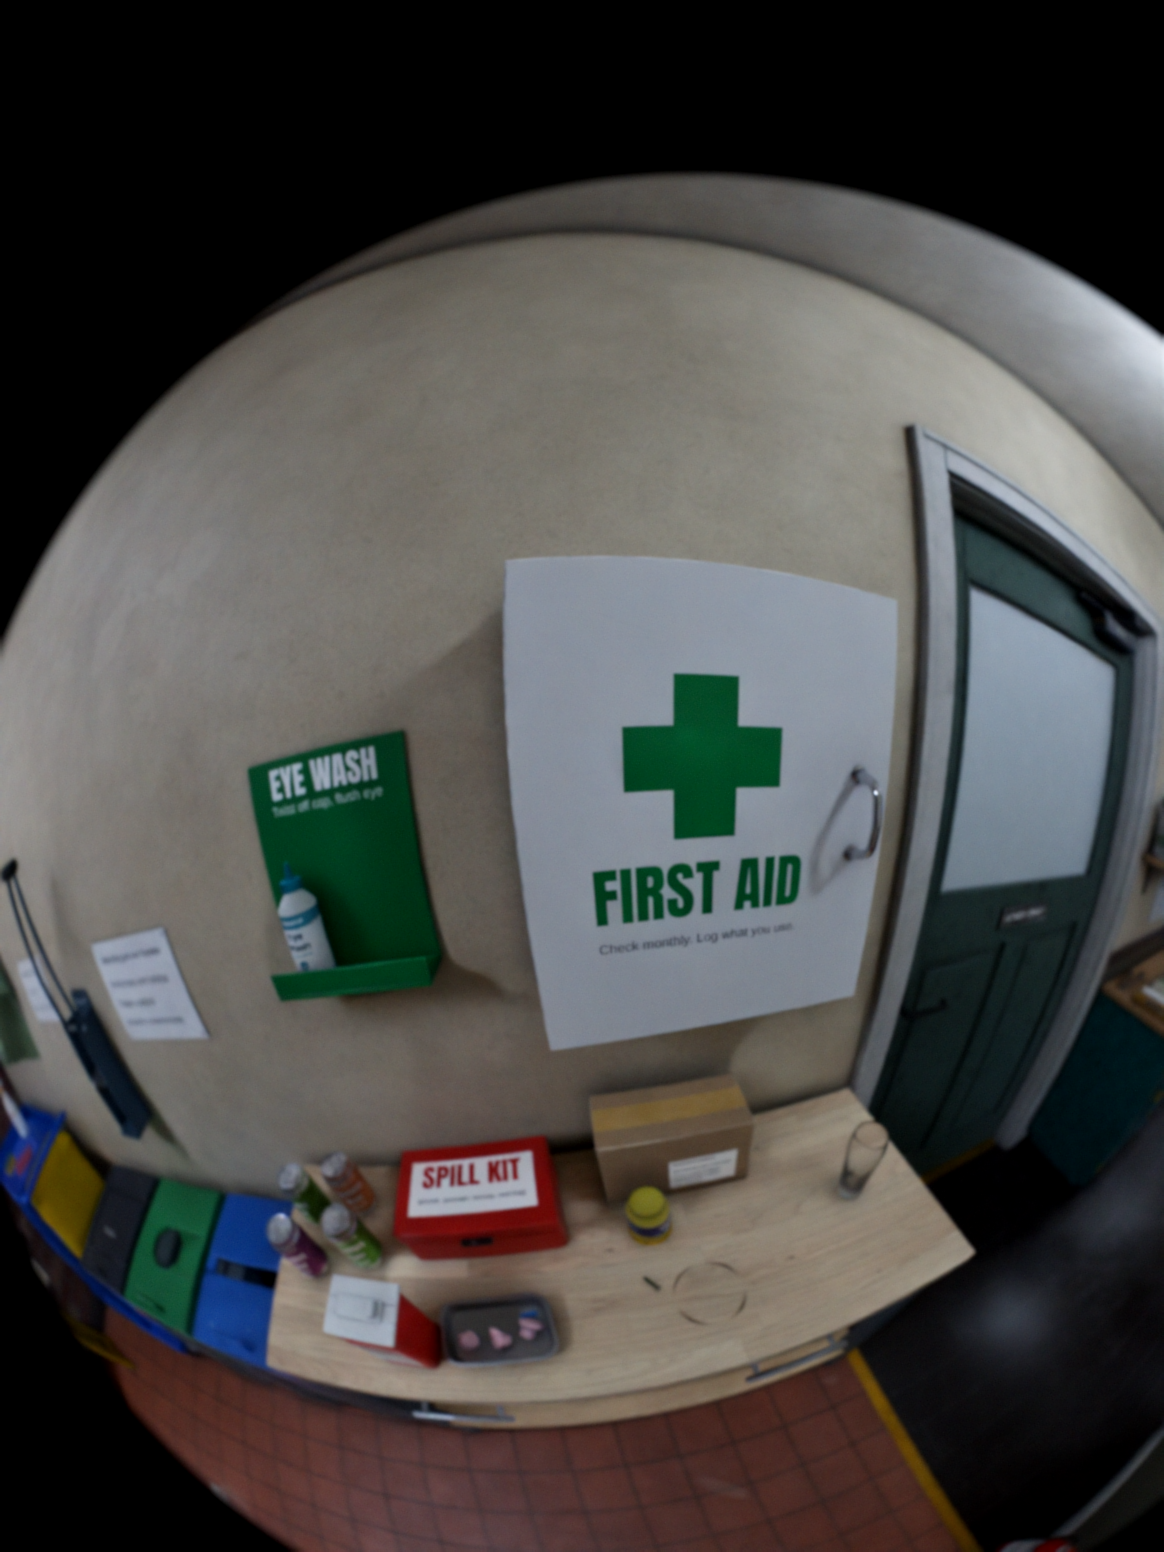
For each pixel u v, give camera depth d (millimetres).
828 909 530
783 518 447
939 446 402
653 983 502
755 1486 546
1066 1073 1403
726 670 386
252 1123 558
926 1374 806
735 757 423
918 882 736
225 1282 367
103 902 307
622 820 419
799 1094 898
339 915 492
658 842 438
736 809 447
